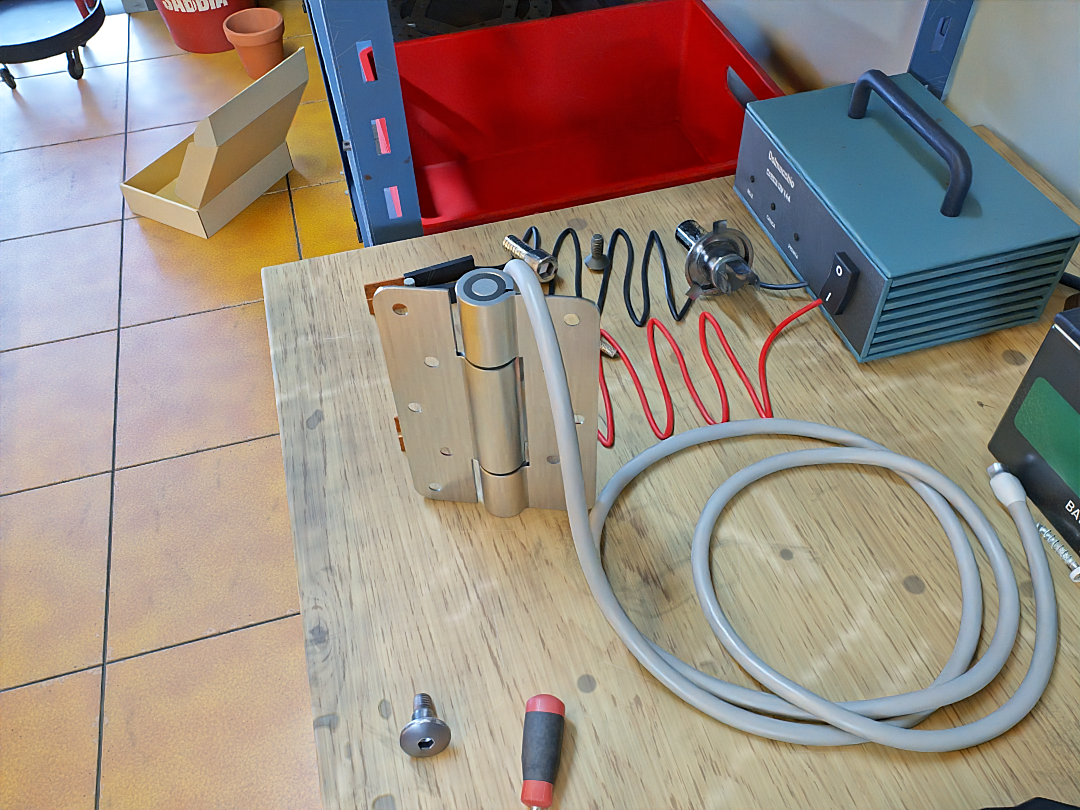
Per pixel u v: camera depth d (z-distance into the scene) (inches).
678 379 19.94
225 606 50.05
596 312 13.73
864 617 16.03
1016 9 24.15
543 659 15.70
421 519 17.72
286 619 49.38
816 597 16.31
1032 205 19.10
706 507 17.31
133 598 50.59
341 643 16.03
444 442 16.57
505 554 17.12
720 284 20.36
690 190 24.50
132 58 91.39
